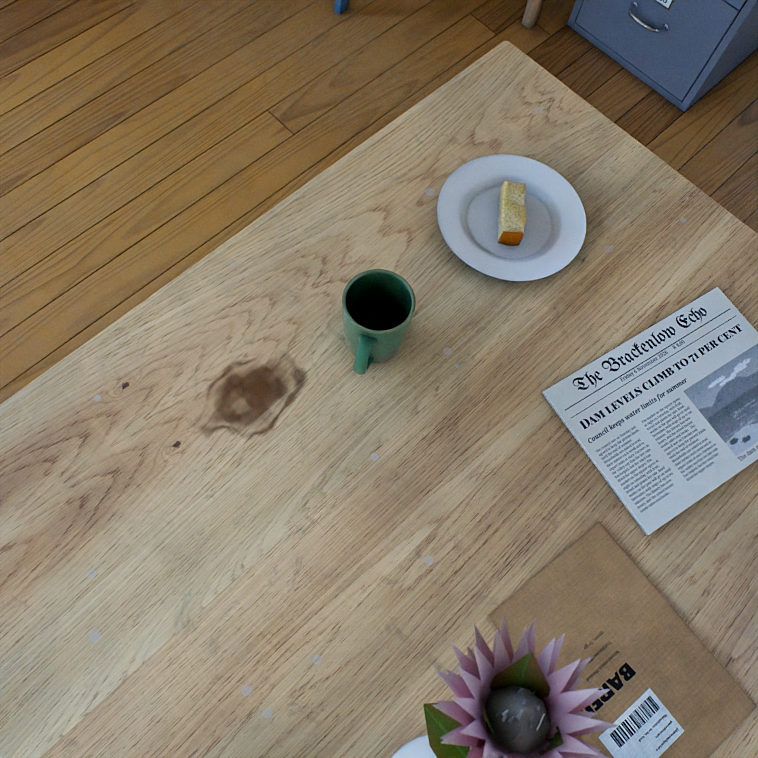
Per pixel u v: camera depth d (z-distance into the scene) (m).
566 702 0.359
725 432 0.816
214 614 0.715
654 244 0.919
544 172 0.932
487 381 0.831
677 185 0.958
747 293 0.898
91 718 0.673
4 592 0.712
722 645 0.731
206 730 0.675
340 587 0.732
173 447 0.780
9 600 0.710
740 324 0.873
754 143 1.980
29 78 1.928
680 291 0.893
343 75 1.994
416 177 0.939
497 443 0.802
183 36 2.018
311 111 1.938
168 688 0.687
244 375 0.816
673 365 0.846
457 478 0.784
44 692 0.680
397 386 0.822
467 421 0.810
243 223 1.786
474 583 0.741
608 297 0.884
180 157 1.854
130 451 0.775
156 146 1.864
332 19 2.075
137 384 0.806
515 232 0.872
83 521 0.744
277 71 1.987
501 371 0.837
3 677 0.683
